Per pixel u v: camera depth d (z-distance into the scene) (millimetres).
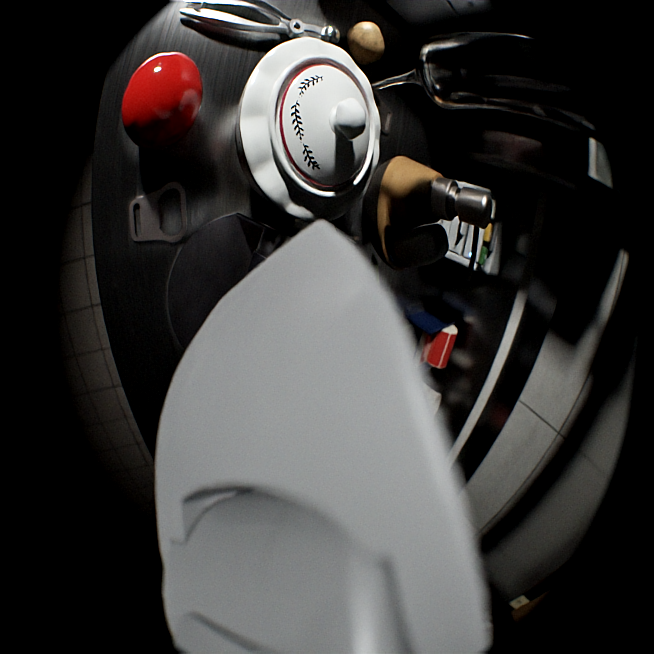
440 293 546
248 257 218
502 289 406
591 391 234
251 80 87
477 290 461
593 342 233
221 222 186
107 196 104
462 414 520
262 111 98
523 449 385
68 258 438
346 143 123
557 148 221
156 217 143
